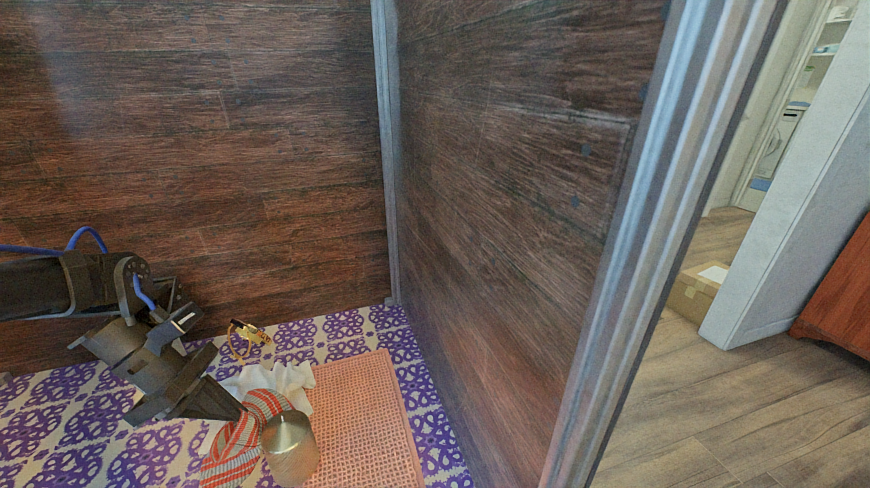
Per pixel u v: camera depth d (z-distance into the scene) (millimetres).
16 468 513
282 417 458
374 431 551
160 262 654
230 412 455
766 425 1422
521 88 229
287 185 658
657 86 120
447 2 321
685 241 140
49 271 307
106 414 592
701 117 112
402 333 758
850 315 1650
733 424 1429
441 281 481
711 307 1825
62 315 324
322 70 588
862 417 1445
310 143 636
